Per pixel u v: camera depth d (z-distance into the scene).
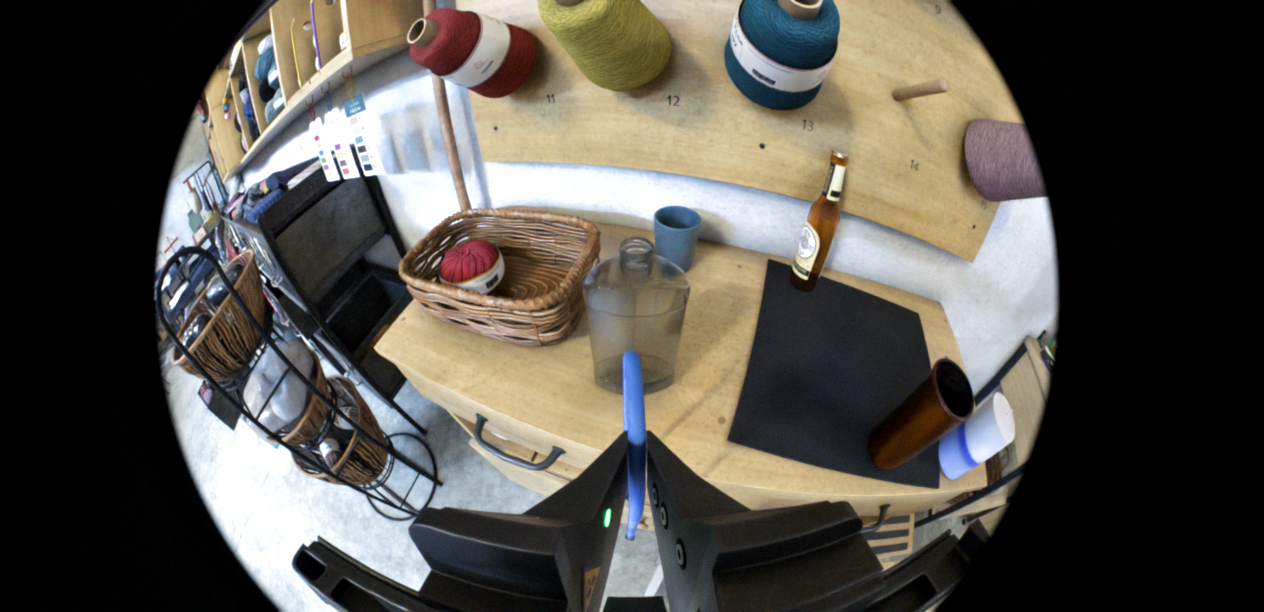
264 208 0.556
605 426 0.335
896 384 0.315
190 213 1.743
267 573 0.393
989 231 0.266
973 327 0.389
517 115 0.487
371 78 0.518
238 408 0.285
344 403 0.855
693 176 0.469
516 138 0.521
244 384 0.833
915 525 0.513
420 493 0.959
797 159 0.384
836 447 0.277
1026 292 0.242
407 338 0.433
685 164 0.460
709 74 0.351
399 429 1.158
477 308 0.361
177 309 0.786
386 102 0.563
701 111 0.394
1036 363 0.216
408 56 0.464
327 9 0.243
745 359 0.384
